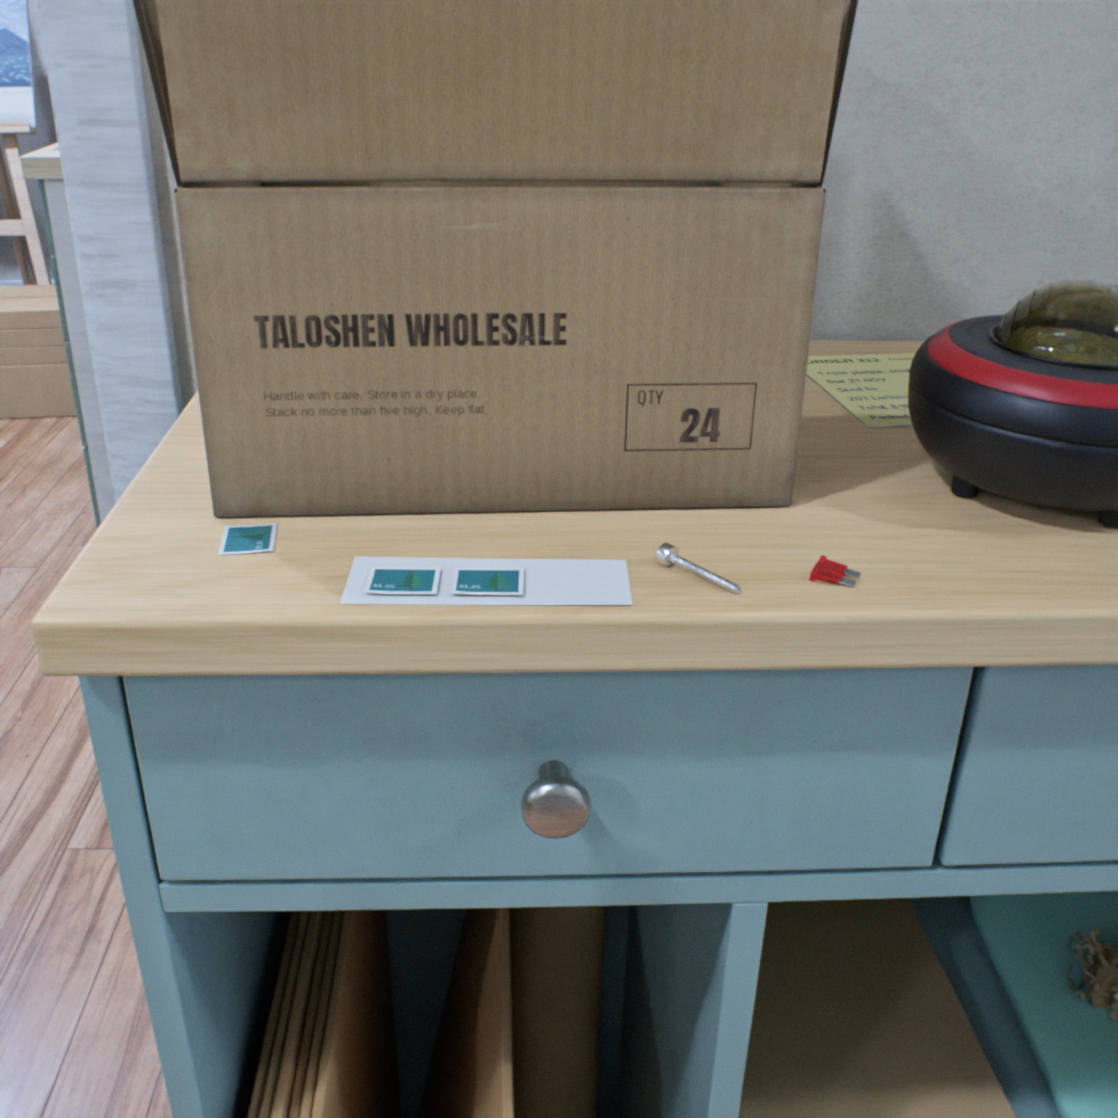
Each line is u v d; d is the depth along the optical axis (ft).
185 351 2.714
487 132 1.559
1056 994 2.885
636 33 1.504
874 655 1.581
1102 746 1.764
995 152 2.586
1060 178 2.617
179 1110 2.054
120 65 2.380
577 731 1.708
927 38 2.472
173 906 1.836
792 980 2.872
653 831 1.799
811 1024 2.748
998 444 1.735
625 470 1.805
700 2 1.489
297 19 1.464
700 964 2.200
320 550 1.700
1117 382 1.679
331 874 1.811
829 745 1.739
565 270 1.658
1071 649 1.591
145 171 2.479
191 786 1.724
